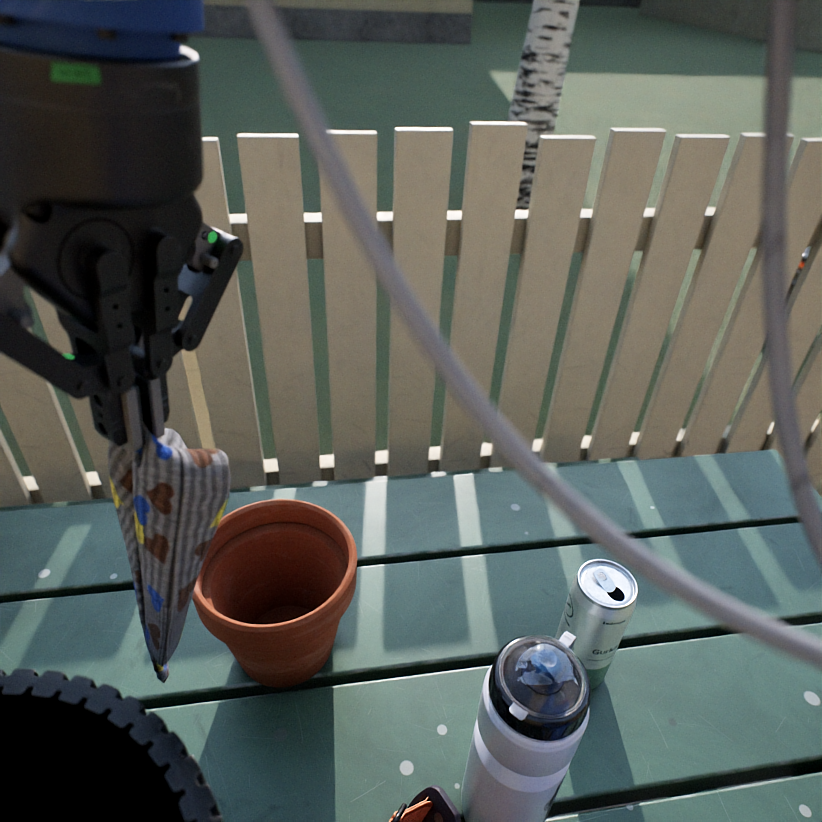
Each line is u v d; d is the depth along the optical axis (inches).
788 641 4.80
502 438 5.19
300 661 22.82
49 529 30.27
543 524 31.87
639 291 48.90
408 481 34.02
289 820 20.68
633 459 53.82
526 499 33.28
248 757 22.22
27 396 45.97
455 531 31.24
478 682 24.85
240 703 23.77
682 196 44.56
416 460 56.12
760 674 25.63
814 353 56.44
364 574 28.88
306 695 24.13
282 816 20.76
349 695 24.20
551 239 44.98
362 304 45.74
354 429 52.80
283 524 25.35
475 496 33.30
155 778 11.29
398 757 22.43
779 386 6.13
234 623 20.26
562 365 52.25
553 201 43.25
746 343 53.90
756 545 31.31
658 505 33.32
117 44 7.45
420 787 21.65
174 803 11.18
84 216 8.84
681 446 61.22
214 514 12.66
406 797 21.38
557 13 125.53
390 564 29.42
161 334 10.94
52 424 47.77
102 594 27.42
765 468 36.13
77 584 27.80
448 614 27.33
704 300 50.42
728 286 49.96
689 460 36.43
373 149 39.26
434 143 39.62
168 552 12.27
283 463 53.84
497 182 41.81
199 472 12.12
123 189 8.16
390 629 26.61
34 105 7.34
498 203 42.71
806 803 21.75
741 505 33.58
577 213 44.08
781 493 34.48
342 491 33.19
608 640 22.24
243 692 24.60
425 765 22.24
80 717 11.26
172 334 11.44
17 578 27.91
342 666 25.16
